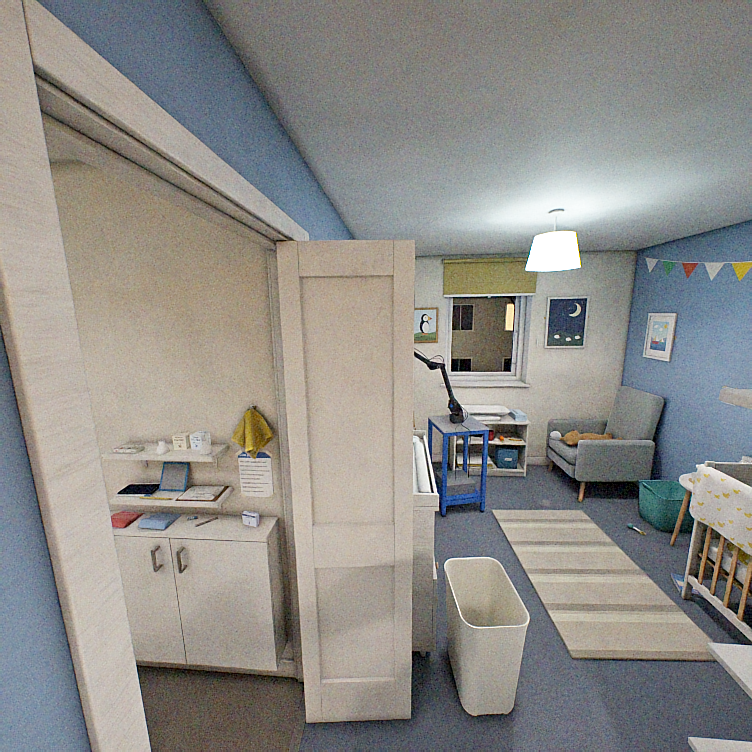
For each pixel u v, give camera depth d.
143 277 1.337
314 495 1.256
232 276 1.307
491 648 1.363
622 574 2.218
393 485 1.252
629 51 0.769
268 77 0.837
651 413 2.964
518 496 3.177
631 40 0.738
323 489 1.253
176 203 0.716
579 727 1.413
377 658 1.396
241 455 1.443
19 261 0.313
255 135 0.856
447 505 2.858
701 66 0.820
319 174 1.425
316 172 1.404
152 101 0.480
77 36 0.370
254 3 0.637
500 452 3.546
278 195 1.017
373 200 1.764
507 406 3.744
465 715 1.461
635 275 3.383
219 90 0.686
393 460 1.233
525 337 3.701
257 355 1.357
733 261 2.386
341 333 1.150
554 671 1.634
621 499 3.102
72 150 0.482
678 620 1.885
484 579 1.725
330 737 1.392
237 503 1.489
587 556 2.384
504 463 3.564
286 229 1.042
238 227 0.873
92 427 0.387
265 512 1.486
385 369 1.176
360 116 1.008
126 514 1.496
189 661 1.495
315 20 0.676
